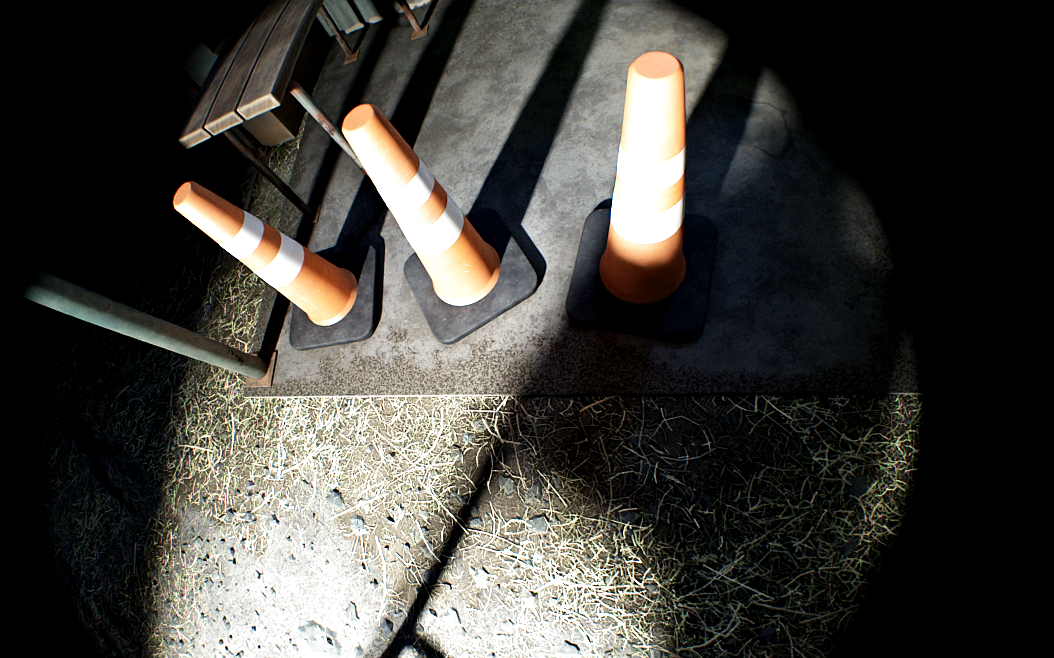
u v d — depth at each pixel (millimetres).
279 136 1299
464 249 763
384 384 951
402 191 605
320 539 931
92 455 1370
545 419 807
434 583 815
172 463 1175
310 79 1350
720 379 704
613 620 688
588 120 912
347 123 515
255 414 1086
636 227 585
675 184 504
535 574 752
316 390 1019
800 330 669
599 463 754
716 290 737
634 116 422
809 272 680
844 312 645
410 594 828
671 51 874
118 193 1804
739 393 689
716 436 693
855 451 604
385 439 926
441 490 852
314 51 1352
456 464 853
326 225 1137
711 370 713
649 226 573
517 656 730
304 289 898
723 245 747
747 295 714
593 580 715
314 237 1144
